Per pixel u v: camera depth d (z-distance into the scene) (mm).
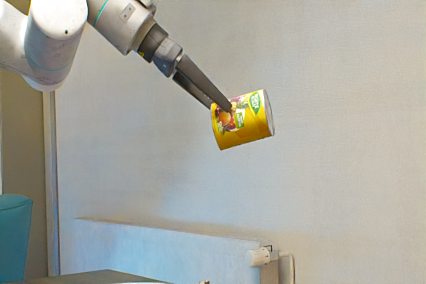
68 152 4227
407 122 2399
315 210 2729
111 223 3641
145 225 3484
